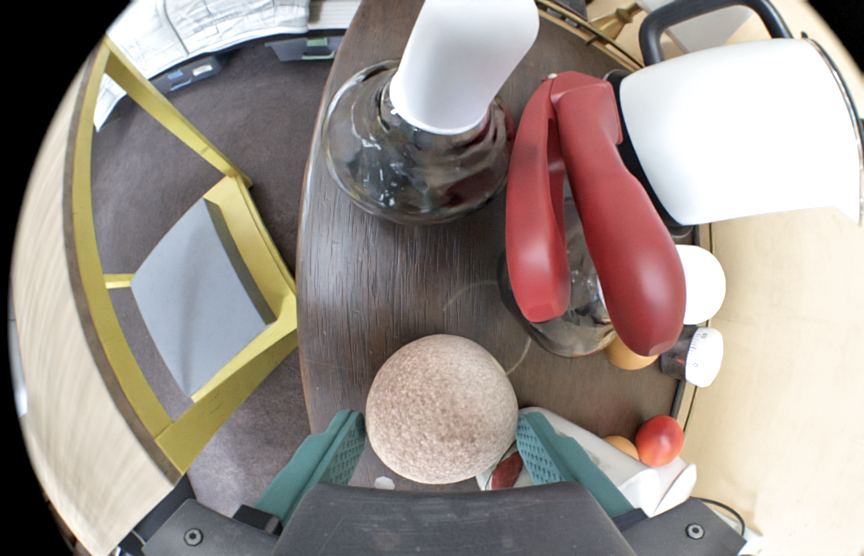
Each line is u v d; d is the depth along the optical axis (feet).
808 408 0.401
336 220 0.398
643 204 0.164
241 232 1.805
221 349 1.606
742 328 0.770
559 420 0.499
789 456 0.433
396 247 0.442
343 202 0.397
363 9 0.305
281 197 2.280
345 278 0.418
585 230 0.220
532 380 0.584
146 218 1.471
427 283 0.471
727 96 0.225
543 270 0.196
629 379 0.731
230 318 1.621
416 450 0.284
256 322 1.720
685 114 0.333
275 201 2.261
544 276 0.197
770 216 0.574
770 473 0.500
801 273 0.468
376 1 0.307
